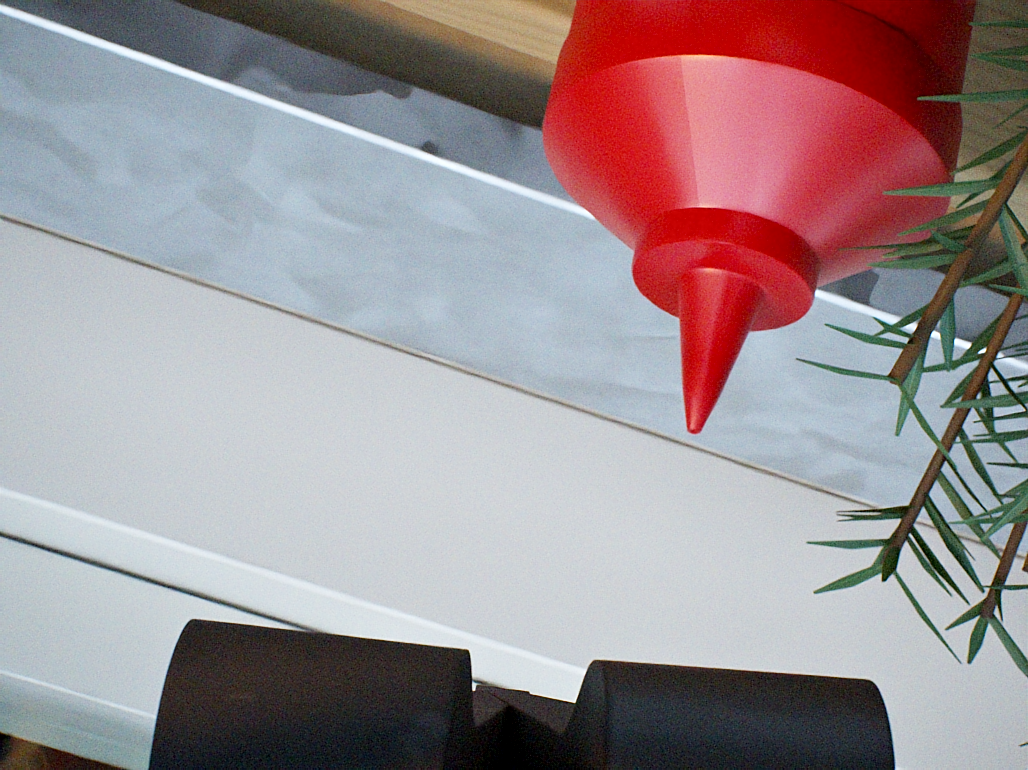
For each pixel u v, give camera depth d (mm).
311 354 799
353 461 791
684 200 515
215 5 749
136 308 787
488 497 801
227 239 770
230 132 715
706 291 517
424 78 761
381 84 710
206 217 760
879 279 737
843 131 506
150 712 776
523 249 740
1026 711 832
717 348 514
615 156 521
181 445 777
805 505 833
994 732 826
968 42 540
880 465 814
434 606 784
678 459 825
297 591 778
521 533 800
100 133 730
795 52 501
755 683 188
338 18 760
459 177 712
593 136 523
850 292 732
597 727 187
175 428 778
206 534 770
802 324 745
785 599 819
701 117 507
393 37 763
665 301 534
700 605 810
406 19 766
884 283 737
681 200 515
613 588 803
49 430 766
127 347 782
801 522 830
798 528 829
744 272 517
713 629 808
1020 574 848
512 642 787
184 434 778
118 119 721
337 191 732
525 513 803
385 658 186
